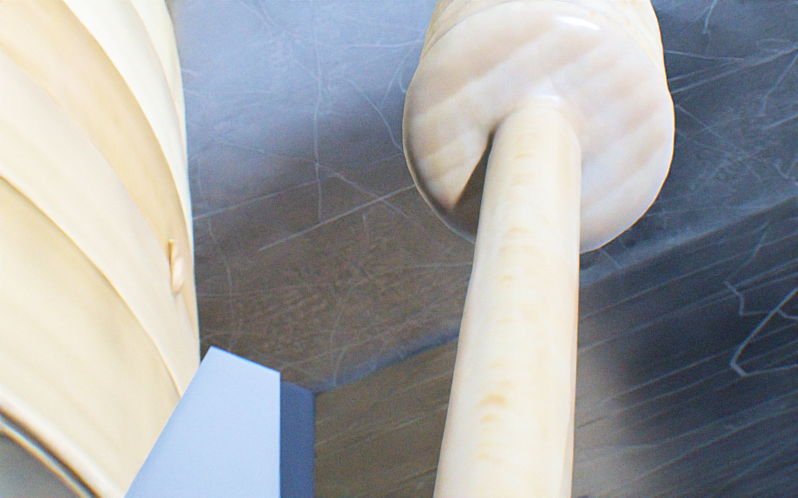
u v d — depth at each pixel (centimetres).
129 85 31.4
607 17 14.2
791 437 37.3
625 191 13.8
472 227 14.0
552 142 12.8
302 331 42.9
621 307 41.8
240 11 36.9
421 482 40.8
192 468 7.4
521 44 13.6
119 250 27.6
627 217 13.9
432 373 42.9
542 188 11.9
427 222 41.1
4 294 23.7
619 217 13.9
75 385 24.1
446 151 13.9
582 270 42.7
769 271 40.5
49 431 23.0
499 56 13.7
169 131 33.4
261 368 8.5
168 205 31.5
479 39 13.7
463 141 13.9
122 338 26.3
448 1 15.5
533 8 13.7
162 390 27.3
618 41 13.6
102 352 25.4
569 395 9.4
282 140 39.1
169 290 29.6
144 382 26.5
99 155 28.4
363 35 37.6
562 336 10.0
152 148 31.4
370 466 41.8
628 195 13.8
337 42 37.6
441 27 14.4
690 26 38.5
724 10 38.3
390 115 39.0
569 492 8.6
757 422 37.9
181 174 33.8
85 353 24.9
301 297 42.2
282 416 8.2
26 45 27.9
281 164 39.5
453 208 14.0
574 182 12.4
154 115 32.4
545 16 13.6
